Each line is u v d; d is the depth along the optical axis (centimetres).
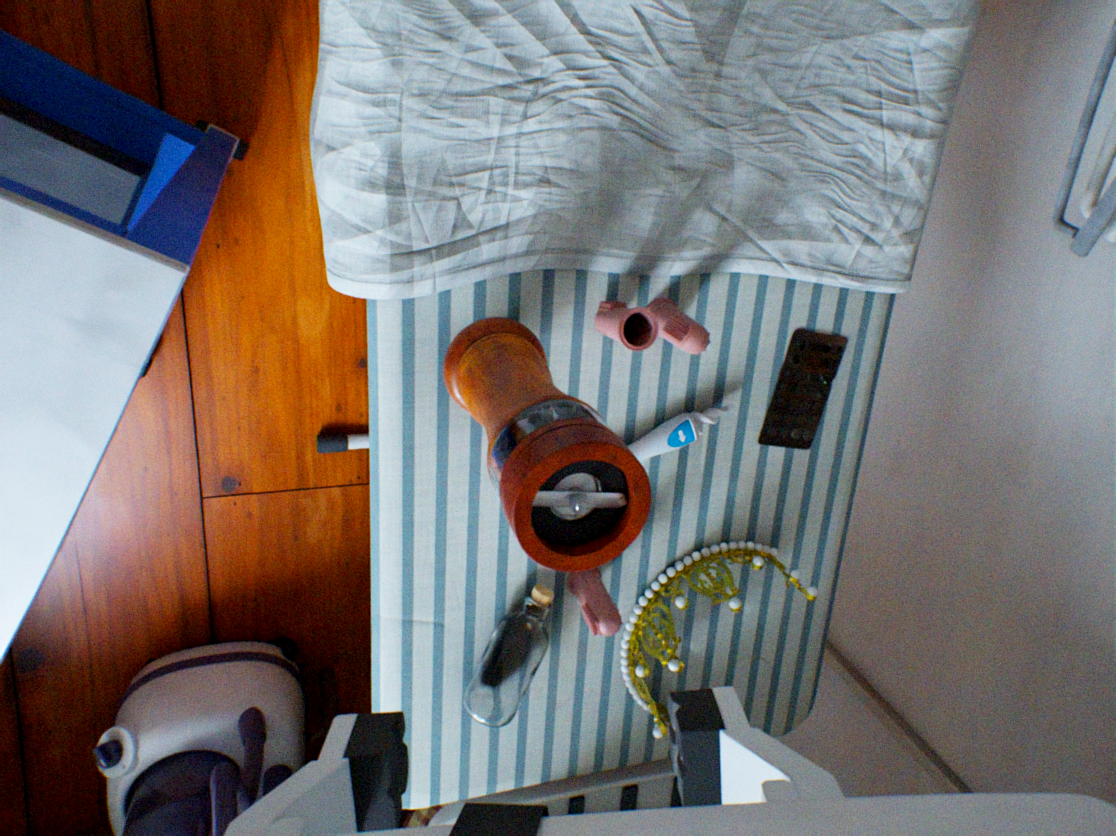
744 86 52.8
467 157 49.1
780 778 16.2
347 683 161.5
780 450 64.0
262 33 119.8
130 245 44.3
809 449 64.8
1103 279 67.6
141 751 129.2
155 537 140.4
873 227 59.0
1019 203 74.4
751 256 57.0
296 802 16.2
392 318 51.5
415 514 56.6
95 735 149.7
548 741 67.1
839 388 63.6
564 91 49.6
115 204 93.1
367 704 164.5
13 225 42.1
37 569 48.2
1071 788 73.8
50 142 89.6
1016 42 74.4
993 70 76.6
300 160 126.9
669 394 59.3
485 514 58.2
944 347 83.3
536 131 49.9
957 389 82.0
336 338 137.7
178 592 145.0
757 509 65.3
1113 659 69.0
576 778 71.6
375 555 57.4
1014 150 74.7
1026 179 73.7
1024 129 73.8
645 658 67.2
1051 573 73.4
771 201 56.0
